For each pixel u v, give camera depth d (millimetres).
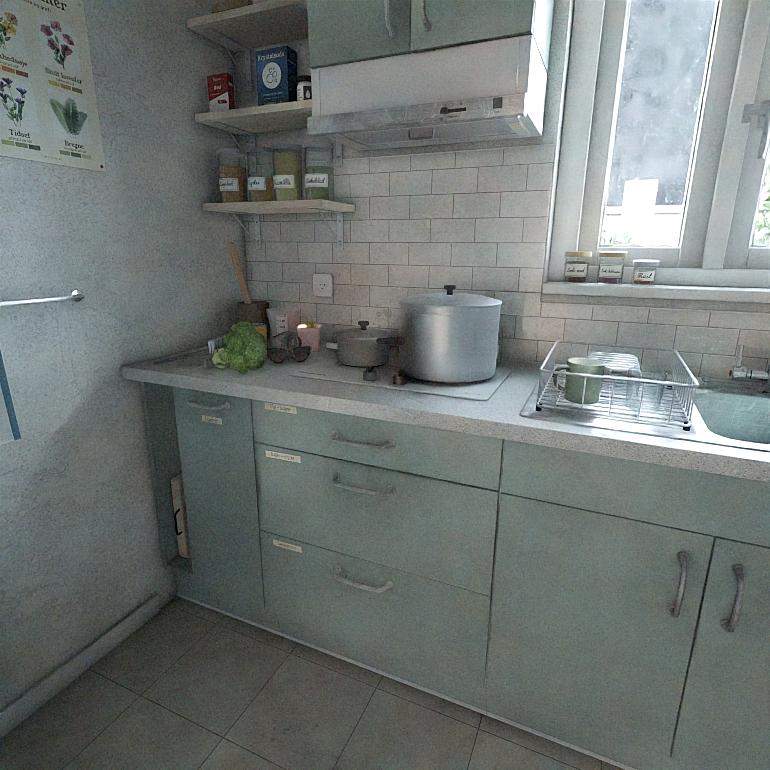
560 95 1385
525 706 1307
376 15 1241
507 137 1437
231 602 1703
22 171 1192
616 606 1072
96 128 1342
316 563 1407
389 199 1652
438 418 1096
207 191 1731
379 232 1694
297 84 1564
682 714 1069
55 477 1352
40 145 1219
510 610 1182
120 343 1486
